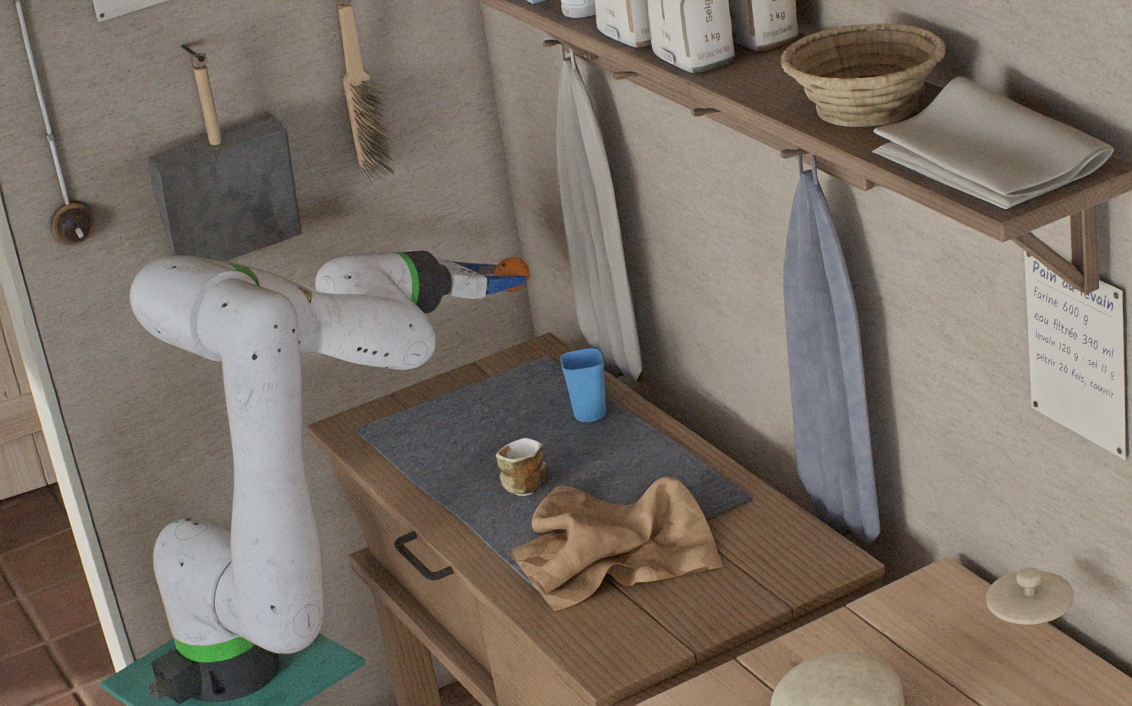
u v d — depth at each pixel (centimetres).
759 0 261.1
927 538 288.0
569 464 314.8
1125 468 242.0
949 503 279.7
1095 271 230.7
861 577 278.8
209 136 335.8
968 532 277.9
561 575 283.1
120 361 349.4
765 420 319.7
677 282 330.2
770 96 250.4
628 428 321.9
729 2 265.7
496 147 371.6
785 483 320.6
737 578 282.4
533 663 283.9
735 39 266.8
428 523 306.2
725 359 324.6
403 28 354.7
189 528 299.4
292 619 284.7
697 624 274.2
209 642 300.1
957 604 269.7
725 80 257.3
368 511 333.4
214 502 367.6
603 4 274.8
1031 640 260.3
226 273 279.6
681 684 263.4
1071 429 248.1
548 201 363.2
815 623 270.7
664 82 263.8
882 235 272.4
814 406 288.8
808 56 245.6
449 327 379.5
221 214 340.6
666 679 268.9
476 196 373.0
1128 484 242.5
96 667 427.5
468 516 305.6
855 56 248.0
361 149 354.8
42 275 337.2
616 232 329.9
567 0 285.9
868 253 276.9
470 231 374.8
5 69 322.6
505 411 332.1
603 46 275.4
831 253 273.3
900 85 234.3
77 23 325.8
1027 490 262.1
